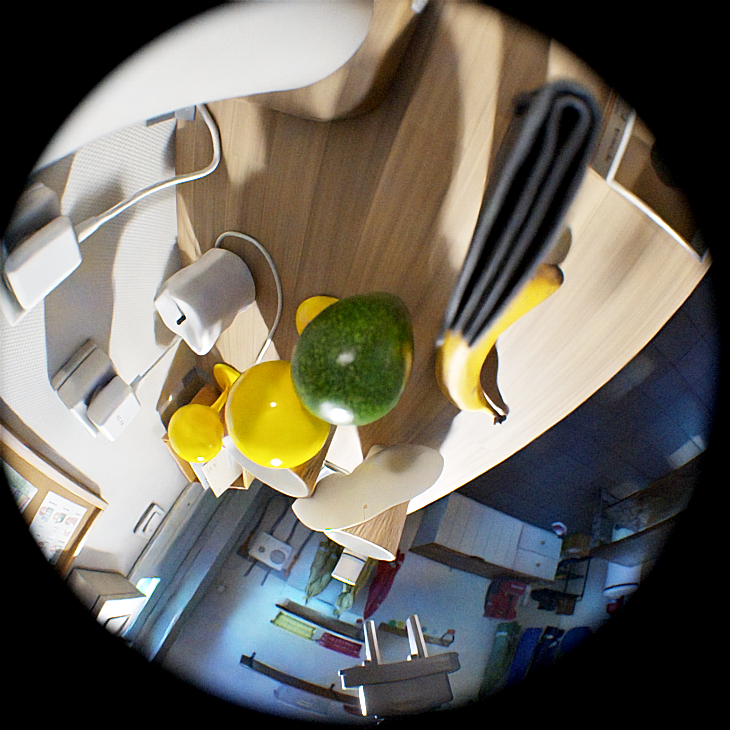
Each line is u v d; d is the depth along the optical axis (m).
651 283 0.143
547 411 0.254
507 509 2.085
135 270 0.274
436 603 1.907
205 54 0.056
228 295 0.272
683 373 0.847
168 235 0.296
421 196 0.188
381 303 0.194
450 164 0.166
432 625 1.782
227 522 1.498
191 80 0.064
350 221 0.221
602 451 1.334
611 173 0.092
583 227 0.151
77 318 0.221
